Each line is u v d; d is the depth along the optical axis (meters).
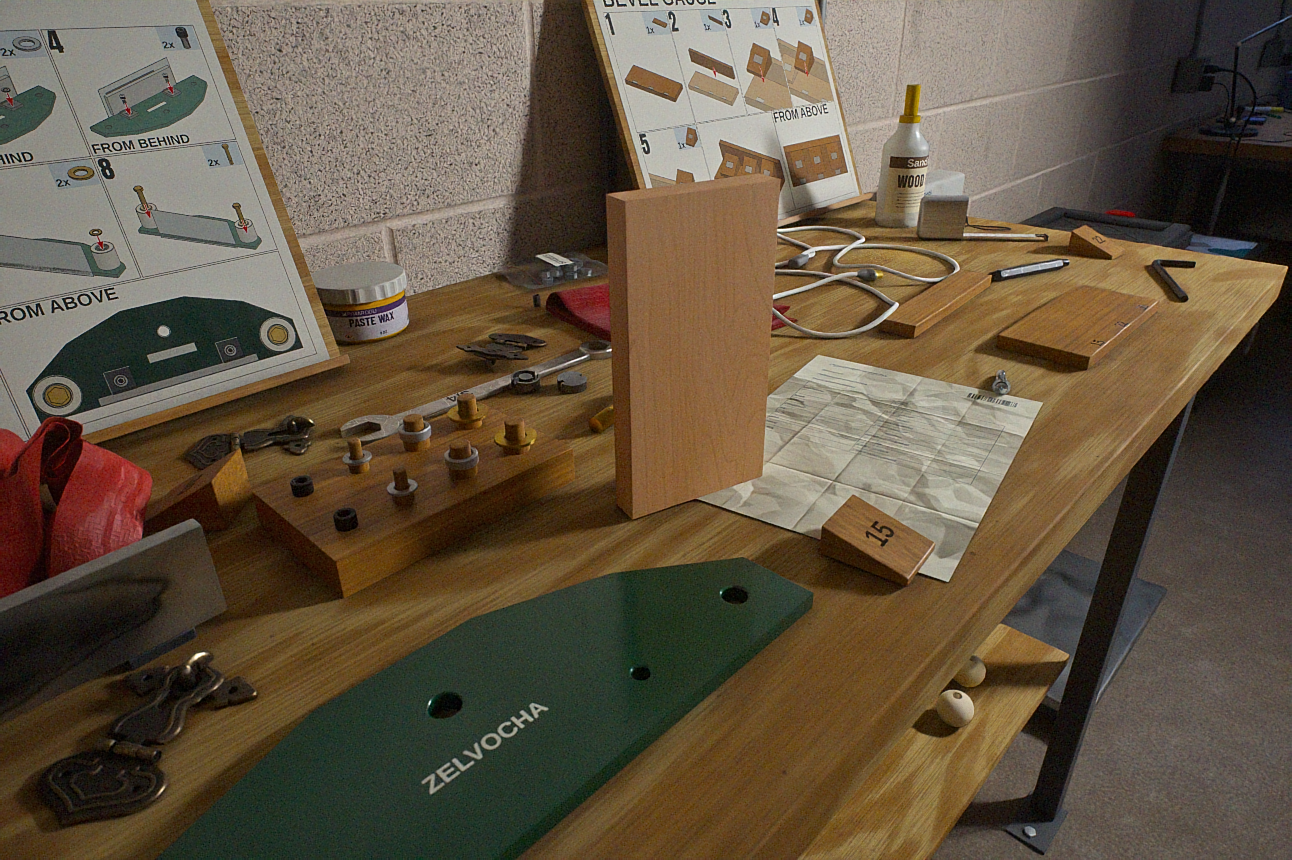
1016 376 0.658
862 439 0.567
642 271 0.419
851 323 0.770
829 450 0.554
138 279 0.592
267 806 0.304
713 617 0.393
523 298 0.850
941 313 0.770
